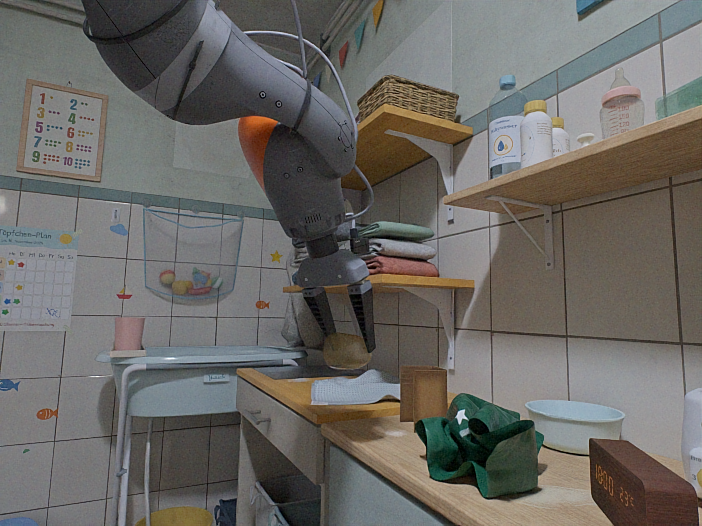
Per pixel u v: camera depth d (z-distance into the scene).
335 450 0.789
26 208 1.795
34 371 1.755
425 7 1.393
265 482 1.467
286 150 0.573
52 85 1.866
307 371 1.473
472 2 1.188
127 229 1.956
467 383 1.099
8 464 1.690
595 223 0.822
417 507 0.563
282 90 0.514
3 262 1.742
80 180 1.892
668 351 0.696
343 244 0.693
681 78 0.707
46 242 1.813
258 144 0.588
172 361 1.509
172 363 1.509
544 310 0.910
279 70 0.519
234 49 0.481
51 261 1.814
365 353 1.581
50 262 1.812
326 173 0.587
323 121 0.550
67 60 1.913
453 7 1.262
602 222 0.810
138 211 1.983
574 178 0.726
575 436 0.669
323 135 0.552
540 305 0.920
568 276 0.865
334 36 1.974
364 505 0.683
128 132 1.996
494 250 1.049
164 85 0.460
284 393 1.080
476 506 0.490
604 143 0.605
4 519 1.669
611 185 0.760
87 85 1.939
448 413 0.670
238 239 2.176
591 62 0.854
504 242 1.022
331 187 0.619
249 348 2.027
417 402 0.795
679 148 0.588
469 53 1.184
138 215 1.982
